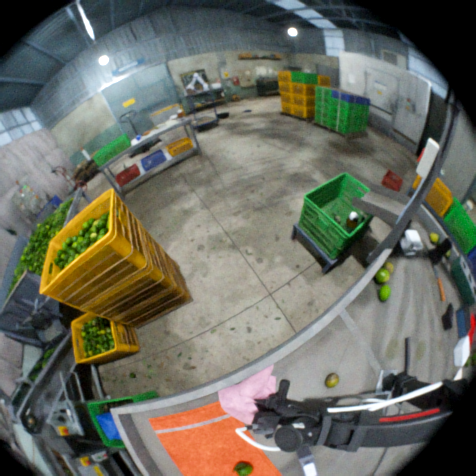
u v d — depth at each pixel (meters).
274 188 1.772
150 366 1.084
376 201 0.671
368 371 0.280
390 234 0.360
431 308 0.241
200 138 3.158
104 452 0.365
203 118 3.610
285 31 2.343
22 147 1.638
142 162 2.449
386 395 0.189
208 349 1.088
